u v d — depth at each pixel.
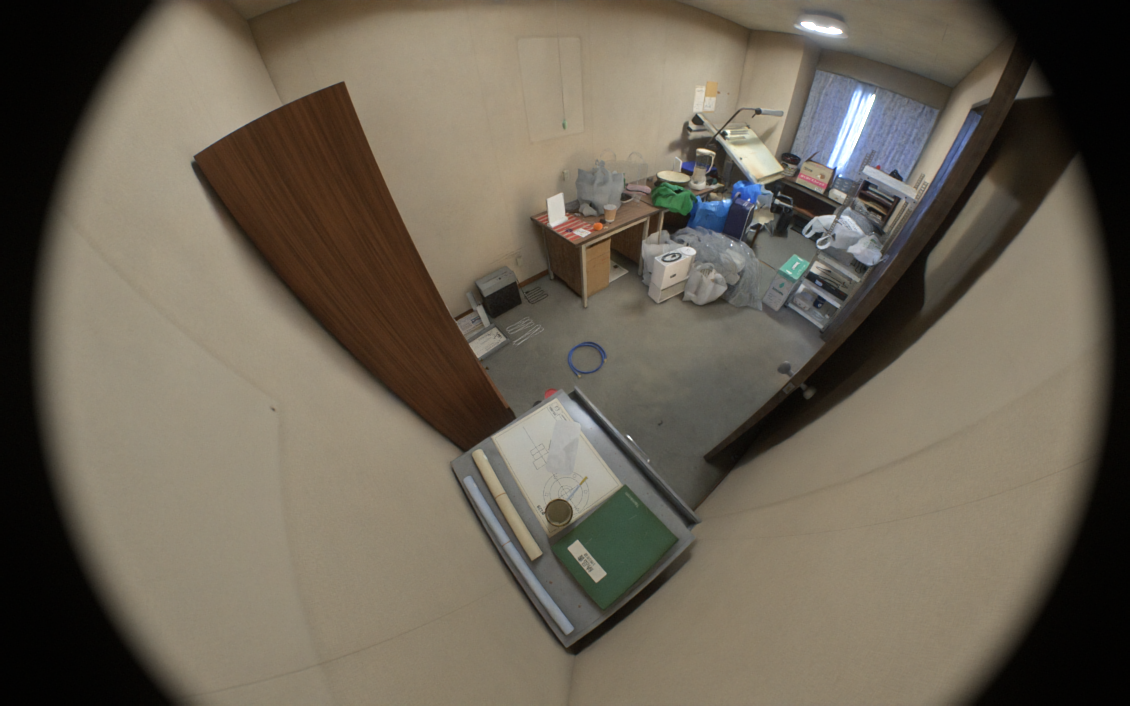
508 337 2.329
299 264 0.453
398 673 0.179
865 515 0.273
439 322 0.805
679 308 2.424
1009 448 0.107
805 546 0.348
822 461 0.547
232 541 0.129
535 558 0.748
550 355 2.186
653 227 2.488
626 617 0.669
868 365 0.671
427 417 1.027
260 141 0.279
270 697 0.064
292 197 0.374
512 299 2.471
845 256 1.703
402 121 1.243
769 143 2.766
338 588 0.208
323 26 0.667
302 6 0.543
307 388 0.394
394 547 0.363
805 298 2.229
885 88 1.612
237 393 0.226
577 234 1.961
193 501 0.113
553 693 0.362
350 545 0.276
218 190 0.268
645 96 2.057
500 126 1.615
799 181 2.736
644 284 2.649
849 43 1.350
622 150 2.352
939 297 0.416
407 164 1.428
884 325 0.727
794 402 1.357
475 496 0.851
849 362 0.885
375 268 0.582
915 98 1.369
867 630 0.131
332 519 0.278
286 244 0.413
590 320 2.392
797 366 1.950
